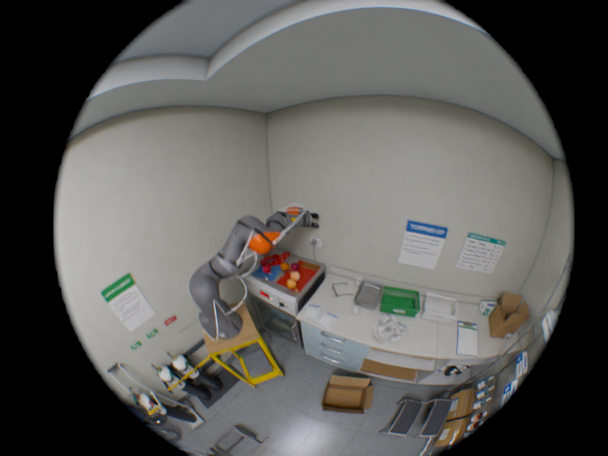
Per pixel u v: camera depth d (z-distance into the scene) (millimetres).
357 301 1170
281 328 1616
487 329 563
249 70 468
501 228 623
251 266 1480
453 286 965
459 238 853
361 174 1076
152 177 584
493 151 511
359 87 716
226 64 364
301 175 1310
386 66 427
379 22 156
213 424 419
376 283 1290
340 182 1175
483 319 667
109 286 324
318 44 327
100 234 297
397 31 175
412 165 881
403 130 819
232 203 1180
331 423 666
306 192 1348
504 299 545
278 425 625
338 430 577
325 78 630
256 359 1177
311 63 474
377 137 922
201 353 934
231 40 289
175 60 229
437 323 832
